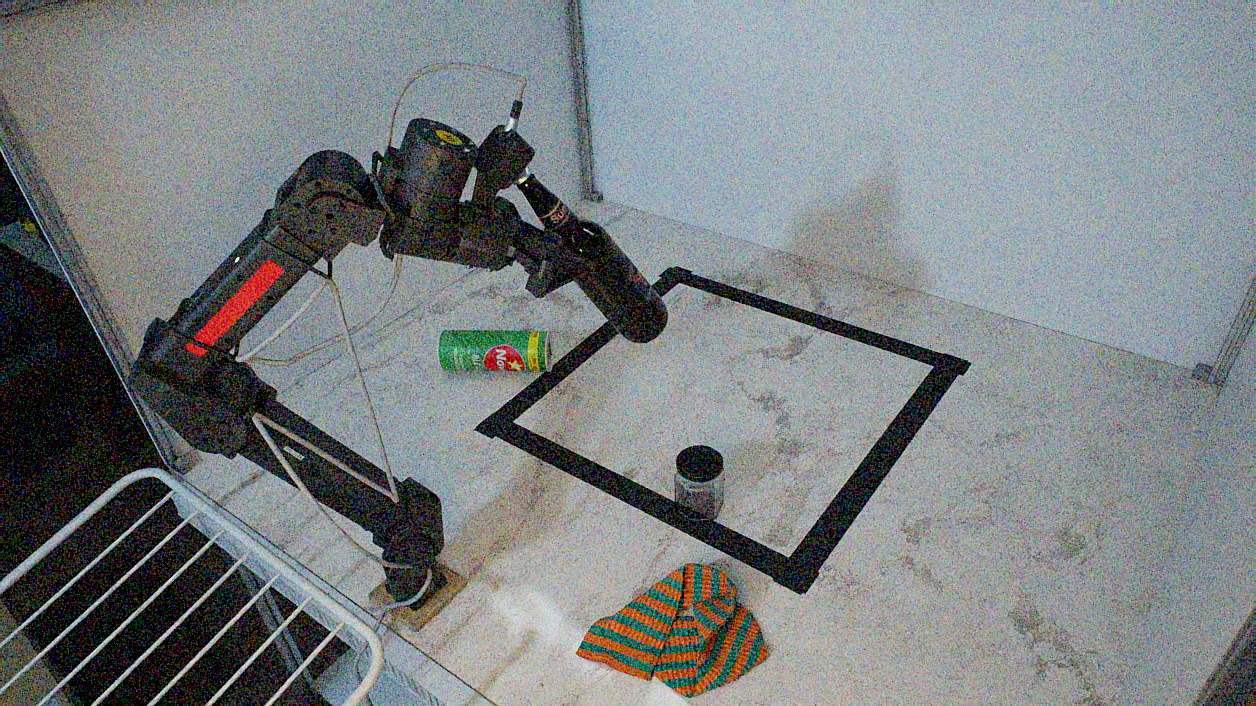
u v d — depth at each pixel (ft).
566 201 6.012
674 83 5.250
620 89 5.527
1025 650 3.109
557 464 4.024
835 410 4.203
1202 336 4.159
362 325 2.769
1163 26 3.605
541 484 3.927
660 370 4.540
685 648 3.186
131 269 3.723
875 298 4.946
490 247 2.589
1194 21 3.532
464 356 4.501
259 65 3.877
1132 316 4.311
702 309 4.967
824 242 5.194
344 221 2.350
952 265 4.762
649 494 3.835
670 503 3.784
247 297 2.472
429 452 4.145
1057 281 4.450
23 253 6.813
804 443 4.033
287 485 4.026
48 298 7.457
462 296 5.240
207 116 3.764
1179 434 3.926
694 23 4.948
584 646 3.220
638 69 5.358
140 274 3.762
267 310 2.513
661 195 5.788
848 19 4.395
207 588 7.131
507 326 4.954
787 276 5.190
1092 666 3.043
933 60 4.246
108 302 3.691
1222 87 3.592
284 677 6.416
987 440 3.973
